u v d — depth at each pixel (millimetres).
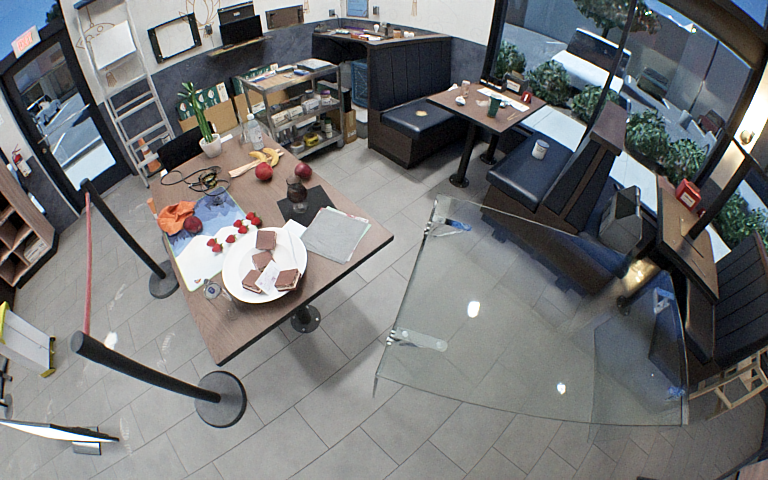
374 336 1523
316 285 883
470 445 1107
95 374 1183
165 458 958
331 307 1638
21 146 1189
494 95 1587
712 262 824
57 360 1153
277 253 942
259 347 1463
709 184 1019
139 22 1587
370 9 2776
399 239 1965
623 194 1361
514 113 1736
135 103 2117
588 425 1056
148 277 1731
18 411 693
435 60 2347
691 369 873
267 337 1505
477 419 1195
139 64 1893
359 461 1082
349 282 1748
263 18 2542
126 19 1456
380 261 1848
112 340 1370
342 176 2412
